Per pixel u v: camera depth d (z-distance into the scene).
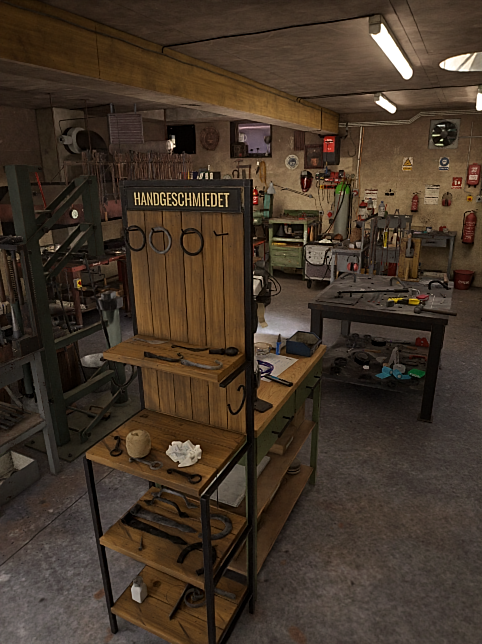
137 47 2.866
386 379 3.580
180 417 1.808
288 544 2.281
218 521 1.740
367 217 5.570
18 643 1.797
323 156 7.120
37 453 3.051
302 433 2.455
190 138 8.417
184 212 1.466
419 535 2.316
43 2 2.206
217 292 1.502
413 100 5.780
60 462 2.955
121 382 3.574
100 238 3.180
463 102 5.952
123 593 1.843
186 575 1.505
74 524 2.428
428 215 7.049
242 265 1.431
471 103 6.044
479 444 3.066
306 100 5.733
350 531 2.355
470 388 3.844
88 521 2.449
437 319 3.091
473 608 1.913
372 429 3.274
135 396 3.778
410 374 3.640
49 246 5.856
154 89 3.073
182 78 3.342
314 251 6.806
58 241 6.479
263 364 2.192
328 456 2.978
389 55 3.008
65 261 2.896
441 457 2.939
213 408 1.660
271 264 7.702
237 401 1.602
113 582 2.077
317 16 2.512
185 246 1.504
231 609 1.769
